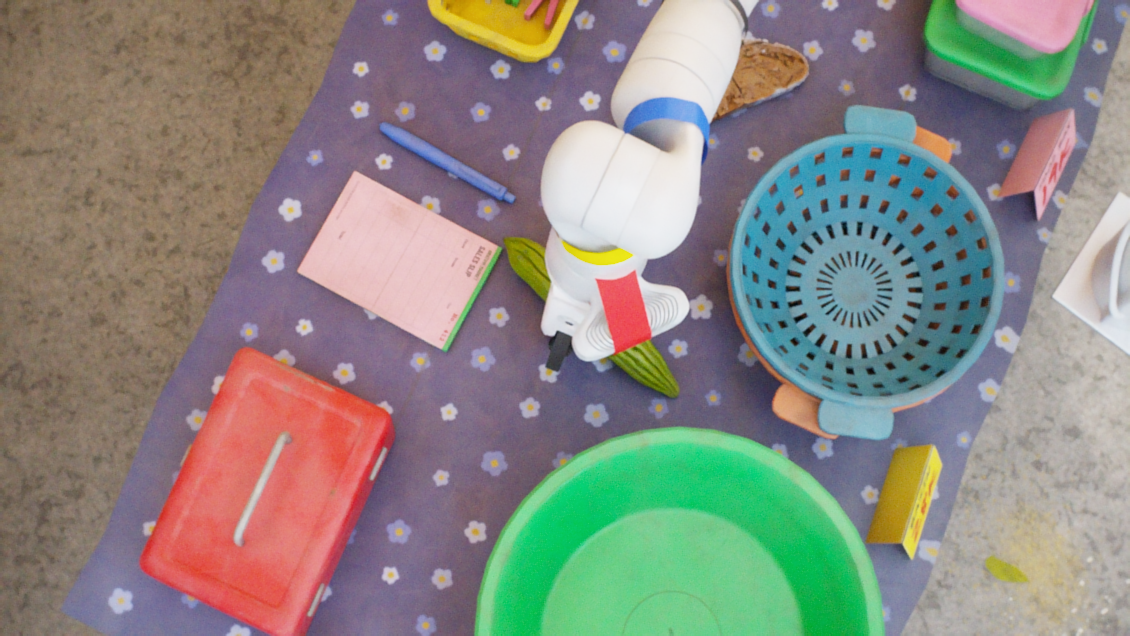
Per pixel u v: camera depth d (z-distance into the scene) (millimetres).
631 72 1305
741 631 1495
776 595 1502
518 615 1458
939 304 1605
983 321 1535
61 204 2417
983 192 1659
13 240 2403
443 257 1622
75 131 2441
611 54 1678
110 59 2467
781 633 1495
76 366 2367
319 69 2472
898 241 1617
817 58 1683
